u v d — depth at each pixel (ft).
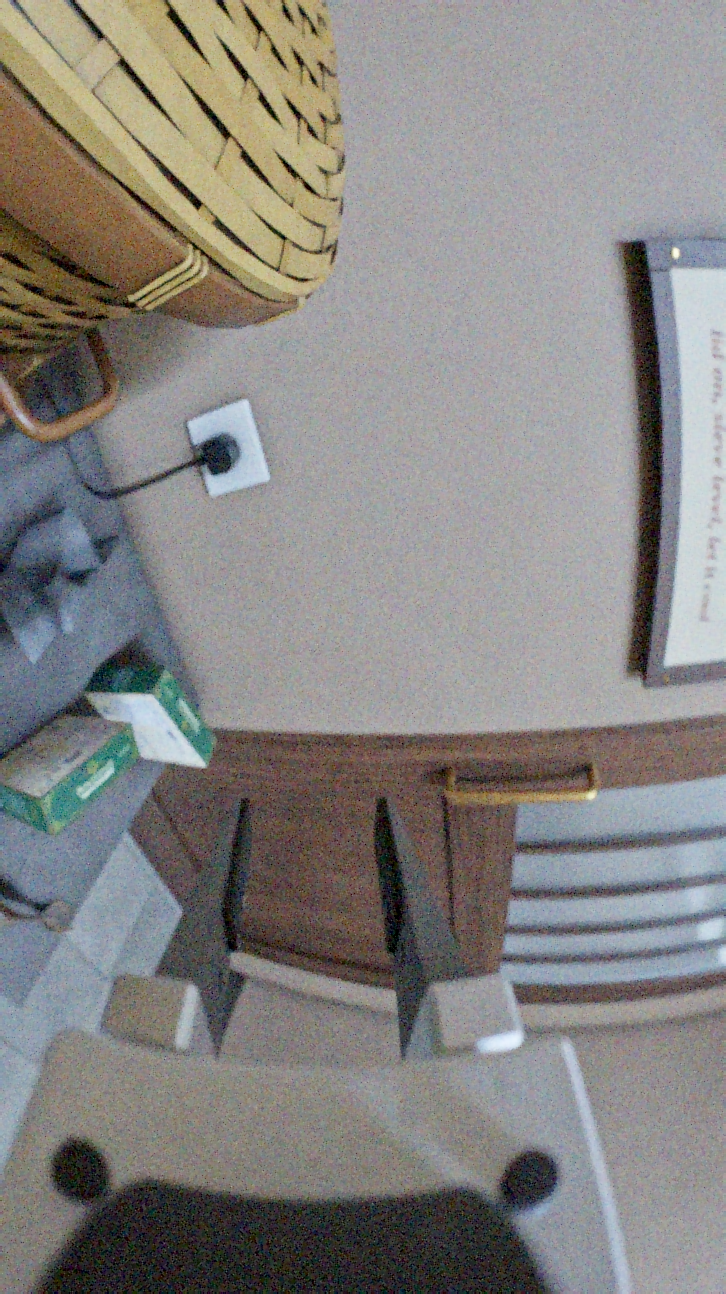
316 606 1.950
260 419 1.644
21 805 1.232
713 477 0.991
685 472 1.038
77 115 0.224
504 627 1.643
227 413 1.646
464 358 1.269
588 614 1.467
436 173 1.019
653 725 1.521
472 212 1.039
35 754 1.416
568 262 0.987
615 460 1.192
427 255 1.159
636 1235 1.146
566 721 1.708
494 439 1.349
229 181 0.362
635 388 1.060
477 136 0.911
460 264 1.133
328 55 0.421
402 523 1.624
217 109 0.298
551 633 1.568
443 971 0.203
